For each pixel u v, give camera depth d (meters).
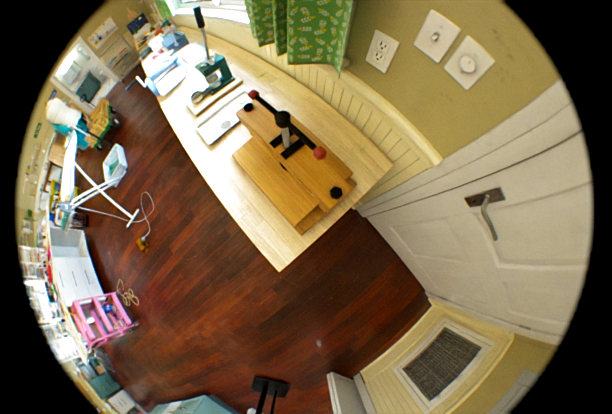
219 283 1.261
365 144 0.615
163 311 1.200
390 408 0.580
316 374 1.144
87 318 0.736
